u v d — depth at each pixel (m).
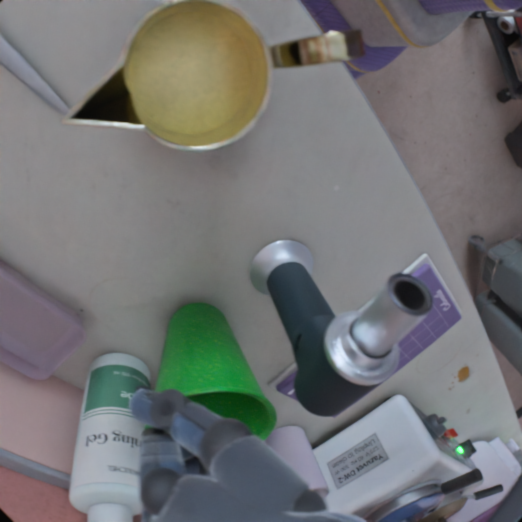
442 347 0.404
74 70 0.170
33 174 0.193
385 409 0.407
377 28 0.484
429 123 1.172
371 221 0.275
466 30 1.008
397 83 1.067
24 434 0.215
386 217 0.277
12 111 0.171
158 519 0.098
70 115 0.119
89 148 0.195
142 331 0.277
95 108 0.135
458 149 1.260
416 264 0.308
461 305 0.369
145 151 0.206
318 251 0.278
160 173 0.215
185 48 0.169
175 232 0.239
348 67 0.640
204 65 0.177
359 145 0.238
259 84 0.155
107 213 0.220
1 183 0.190
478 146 1.275
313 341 0.175
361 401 0.420
